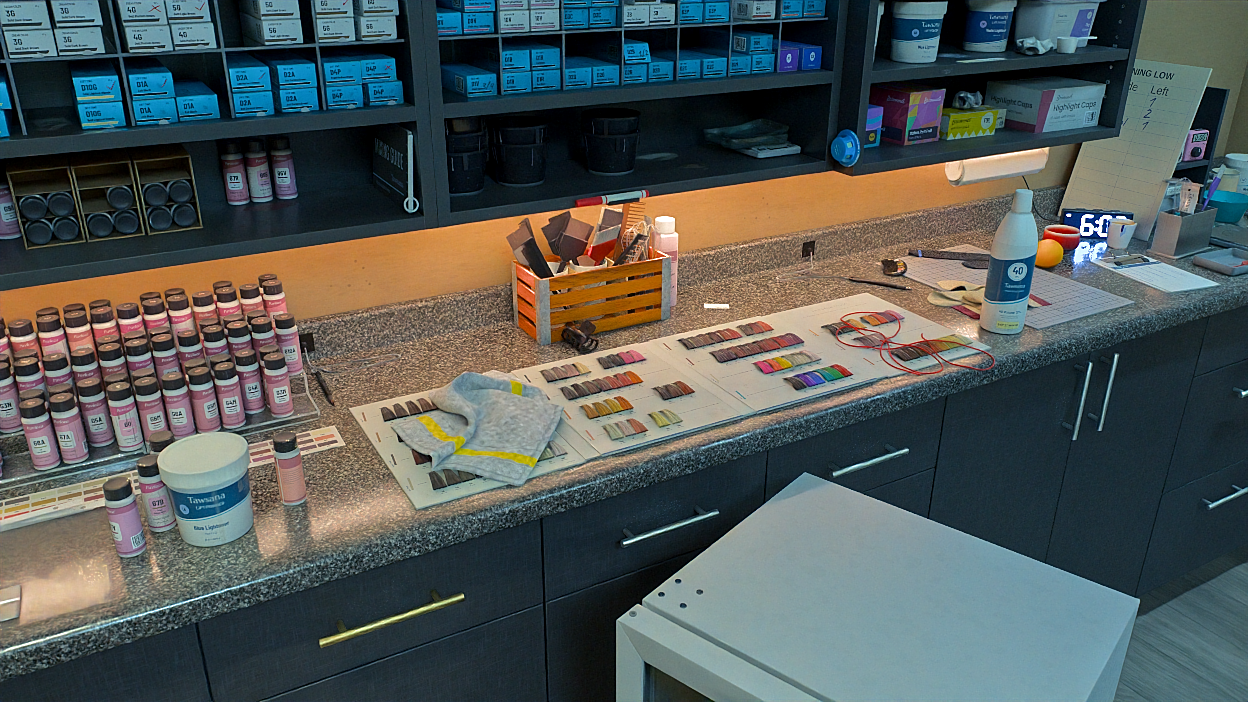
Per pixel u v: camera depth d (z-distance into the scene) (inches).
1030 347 70.56
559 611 57.25
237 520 47.86
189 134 50.79
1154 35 102.66
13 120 51.60
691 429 58.58
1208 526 97.13
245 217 58.47
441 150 57.91
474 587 53.45
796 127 75.33
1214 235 93.83
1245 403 91.68
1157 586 96.17
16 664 41.14
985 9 79.02
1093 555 87.37
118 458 55.43
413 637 52.57
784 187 84.83
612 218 72.94
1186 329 81.52
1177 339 81.37
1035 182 101.47
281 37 52.49
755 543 52.07
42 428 52.29
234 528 47.84
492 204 61.47
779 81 68.44
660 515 58.59
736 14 68.76
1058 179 103.17
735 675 42.95
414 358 68.31
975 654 44.26
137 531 46.63
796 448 62.54
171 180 55.35
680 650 44.40
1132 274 85.06
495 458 54.27
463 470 53.31
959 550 51.59
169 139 50.41
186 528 47.25
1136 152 95.55
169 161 57.99
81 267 50.47
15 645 41.12
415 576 51.22
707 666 43.46
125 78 49.41
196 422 56.80
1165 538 93.32
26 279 49.41
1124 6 82.75
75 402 54.26
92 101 49.08
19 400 54.37
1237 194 102.71
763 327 72.80
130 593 44.35
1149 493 88.50
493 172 69.29
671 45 73.86
